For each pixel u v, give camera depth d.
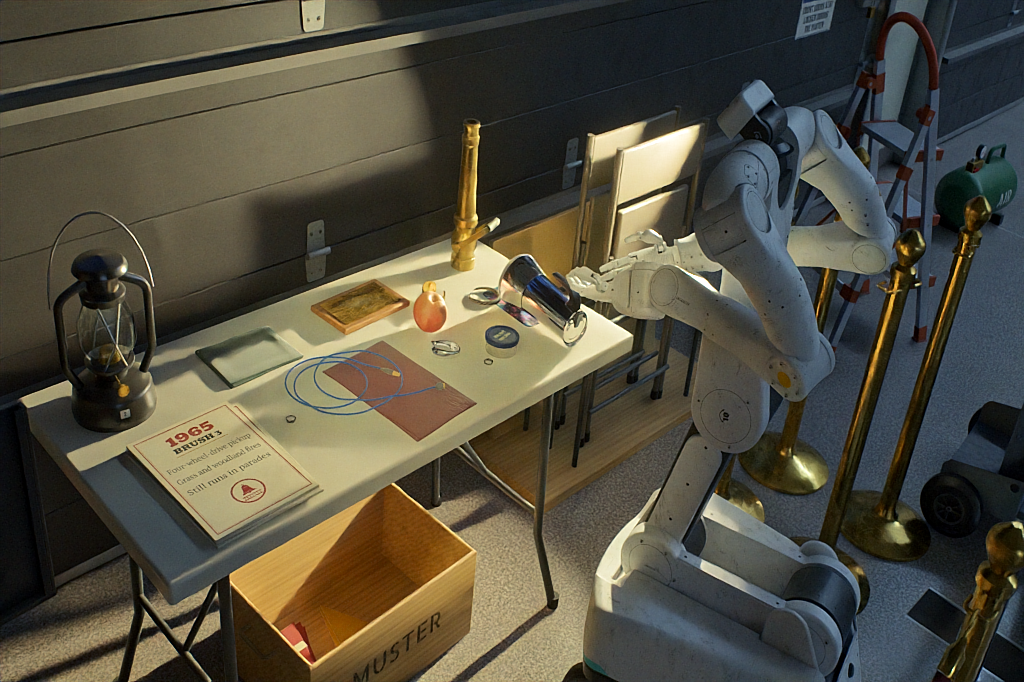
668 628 2.199
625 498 3.157
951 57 5.558
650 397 3.537
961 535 3.122
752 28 4.064
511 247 3.063
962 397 3.826
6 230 2.187
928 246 3.923
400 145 2.923
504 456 3.204
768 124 1.874
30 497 1.444
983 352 4.116
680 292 1.960
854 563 2.994
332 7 2.581
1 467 1.406
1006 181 5.029
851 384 3.822
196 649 2.531
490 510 3.049
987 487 3.075
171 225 2.479
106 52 2.202
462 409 2.109
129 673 2.377
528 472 3.152
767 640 2.190
